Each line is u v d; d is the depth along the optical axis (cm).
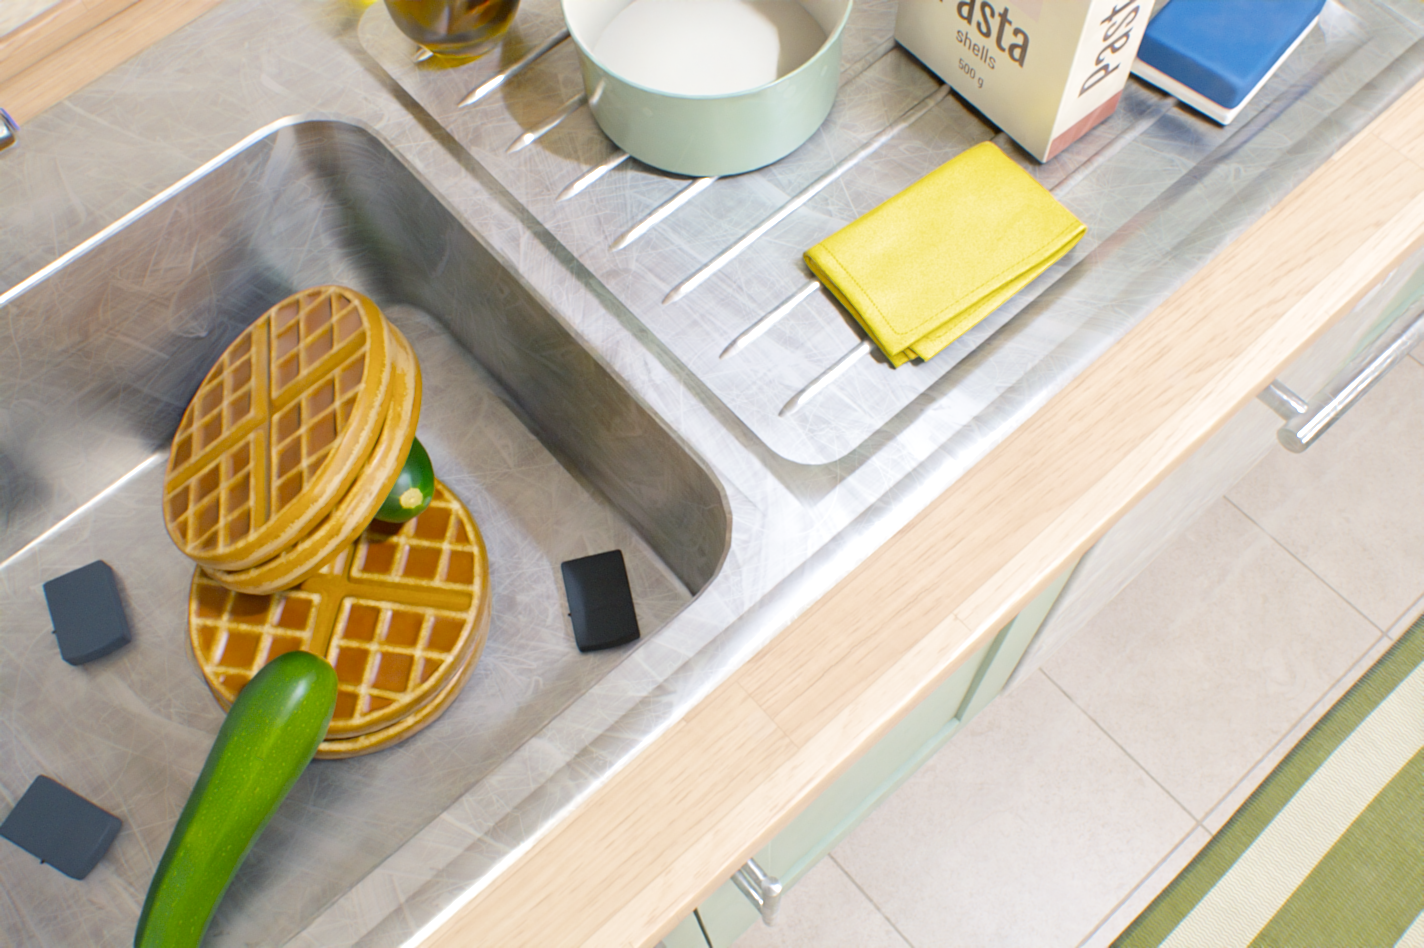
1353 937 138.7
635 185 71.1
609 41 74.3
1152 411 64.0
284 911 72.0
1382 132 70.5
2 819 74.6
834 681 58.9
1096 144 71.2
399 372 70.6
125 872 73.2
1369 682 149.8
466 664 75.7
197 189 72.3
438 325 87.2
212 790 67.9
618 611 77.2
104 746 76.2
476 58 75.2
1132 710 149.9
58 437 77.4
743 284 68.3
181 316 77.6
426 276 82.9
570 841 56.4
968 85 71.3
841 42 68.2
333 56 74.8
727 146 68.2
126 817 74.5
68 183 71.6
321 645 74.8
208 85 74.2
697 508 68.2
